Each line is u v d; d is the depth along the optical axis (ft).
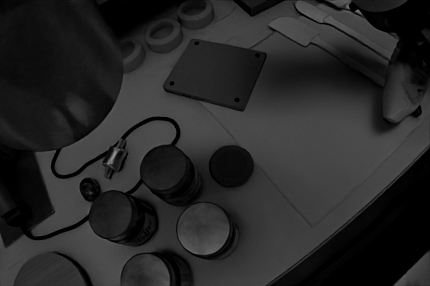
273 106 1.509
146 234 1.213
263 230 1.253
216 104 1.551
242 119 1.504
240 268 1.198
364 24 1.662
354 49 1.589
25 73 0.218
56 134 0.338
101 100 0.363
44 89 0.253
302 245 1.198
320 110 1.457
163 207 1.369
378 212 3.872
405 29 0.803
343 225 1.205
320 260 3.743
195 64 1.664
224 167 1.348
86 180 1.409
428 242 1.205
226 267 1.209
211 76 1.604
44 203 1.462
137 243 1.214
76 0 0.231
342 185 1.278
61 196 1.479
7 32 0.173
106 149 1.559
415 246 3.562
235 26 1.802
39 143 0.342
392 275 1.205
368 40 1.572
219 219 1.027
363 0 0.727
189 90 1.579
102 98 0.362
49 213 1.431
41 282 1.215
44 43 0.212
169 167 1.144
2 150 1.499
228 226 1.011
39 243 1.379
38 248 1.368
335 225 1.210
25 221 1.421
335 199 1.257
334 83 1.512
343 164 1.319
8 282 1.303
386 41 1.583
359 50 1.581
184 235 1.020
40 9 0.187
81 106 0.327
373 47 1.545
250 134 1.461
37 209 1.453
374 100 1.432
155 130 1.560
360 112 1.416
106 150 1.556
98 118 0.384
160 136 1.539
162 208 1.368
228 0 1.925
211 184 1.382
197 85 1.588
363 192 1.248
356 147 1.343
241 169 1.335
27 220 1.433
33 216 1.438
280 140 1.422
